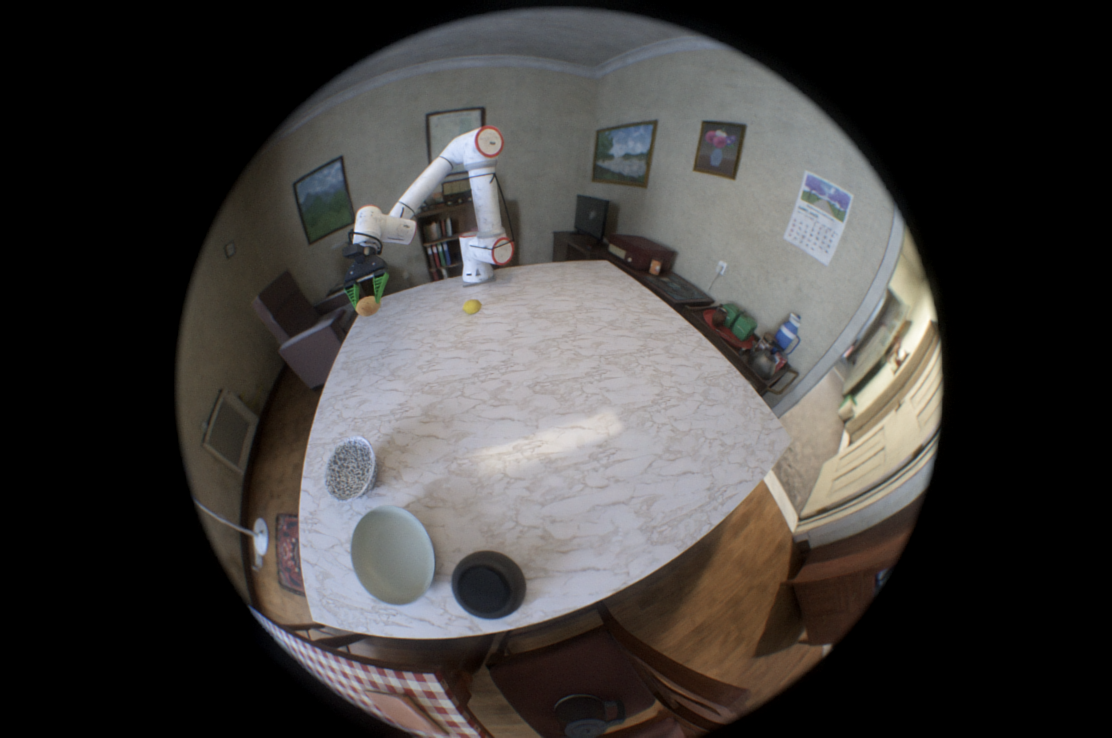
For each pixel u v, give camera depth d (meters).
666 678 0.124
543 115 1.211
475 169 0.468
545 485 0.388
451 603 0.228
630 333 0.708
